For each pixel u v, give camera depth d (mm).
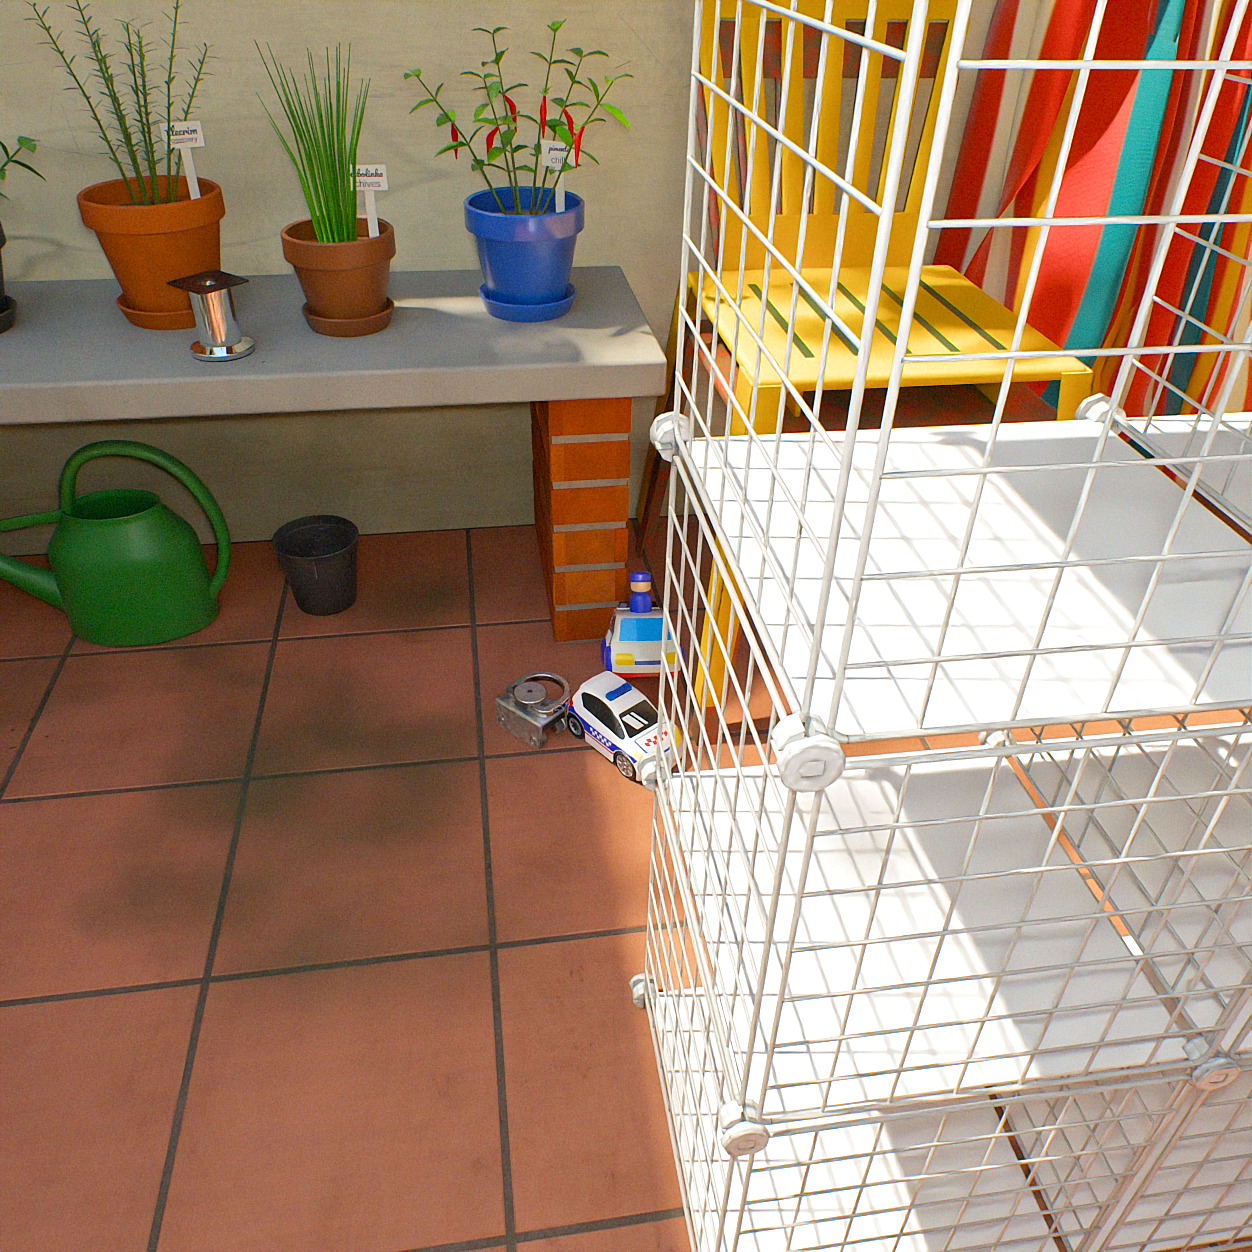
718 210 1435
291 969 1084
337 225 1279
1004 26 1450
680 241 1594
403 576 1699
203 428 1649
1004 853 803
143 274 1280
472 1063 1001
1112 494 632
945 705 464
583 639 1555
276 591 1656
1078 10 1373
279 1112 957
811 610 523
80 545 1440
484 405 1701
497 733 1390
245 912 1141
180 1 1316
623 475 1400
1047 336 1590
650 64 1443
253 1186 902
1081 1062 660
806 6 1336
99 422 1617
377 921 1135
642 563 1748
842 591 538
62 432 1617
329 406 1247
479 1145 936
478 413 1708
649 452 1646
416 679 1481
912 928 743
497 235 1297
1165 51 1375
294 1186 903
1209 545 584
